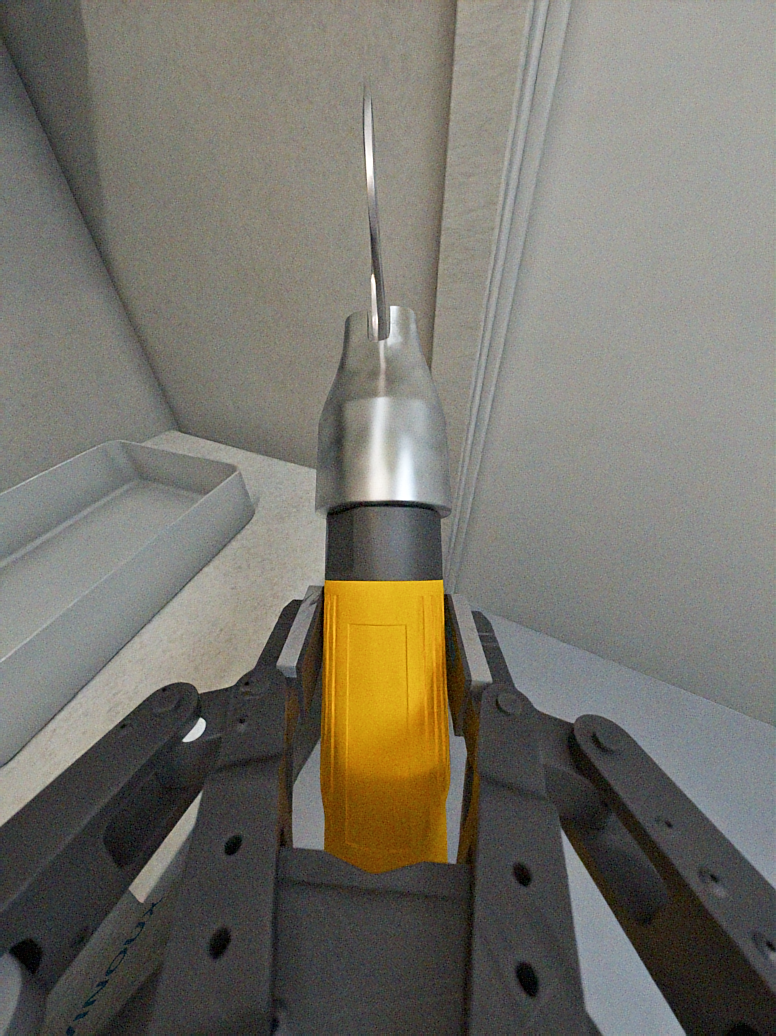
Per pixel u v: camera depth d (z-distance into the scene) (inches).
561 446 17.32
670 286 12.14
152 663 11.41
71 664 10.24
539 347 15.19
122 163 16.98
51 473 16.19
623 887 2.38
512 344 15.62
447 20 9.55
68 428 22.64
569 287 13.47
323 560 14.83
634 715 9.52
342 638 3.66
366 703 3.44
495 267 12.43
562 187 11.94
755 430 13.38
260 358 20.40
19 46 15.84
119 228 19.54
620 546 19.06
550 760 2.65
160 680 10.95
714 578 17.63
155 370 26.15
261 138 13.47
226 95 13.15
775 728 9.12
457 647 3.57
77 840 2.01
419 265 13.55
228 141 14.10
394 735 3.36
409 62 10.38
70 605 9.87
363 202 13.16
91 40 14.22
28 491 15.51
